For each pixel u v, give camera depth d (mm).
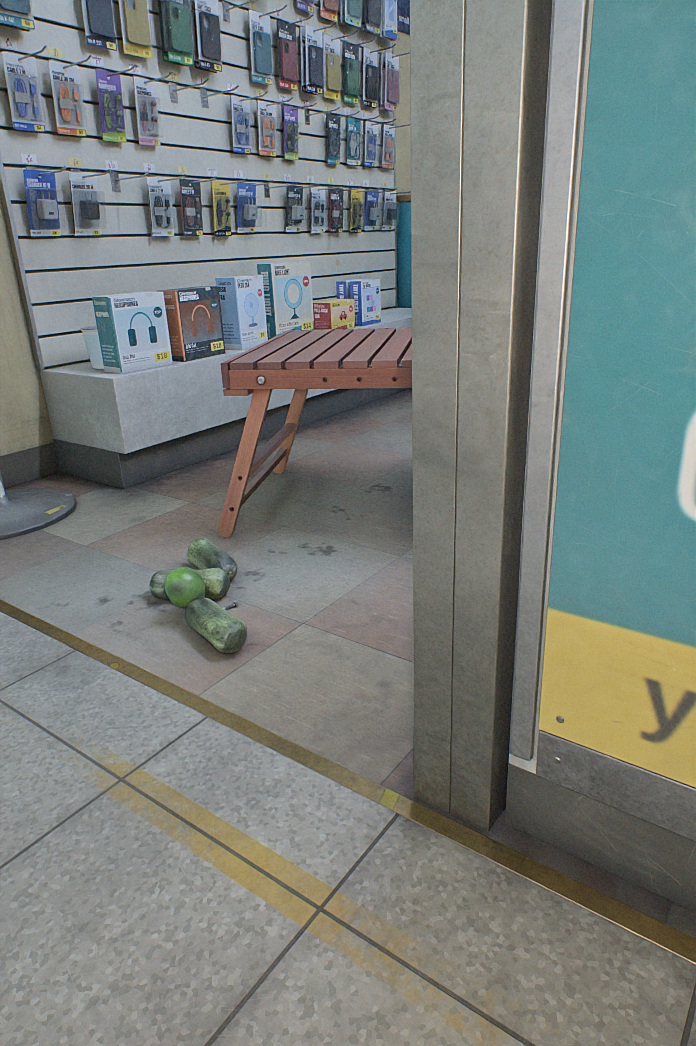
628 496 527
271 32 2296
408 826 724
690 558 515
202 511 1633
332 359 1282
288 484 1792
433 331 563
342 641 1069
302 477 1842
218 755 839
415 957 591
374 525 1505
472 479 586
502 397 546
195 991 572
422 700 706
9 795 791
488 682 647
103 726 900
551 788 671
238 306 2027
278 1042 532
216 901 650
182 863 693
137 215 2015
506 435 555
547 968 577
